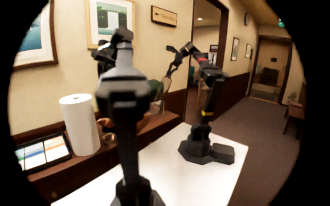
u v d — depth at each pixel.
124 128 0.233
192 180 0.545
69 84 0.763
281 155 1.667
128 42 0.381
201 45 5.197
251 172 1.448
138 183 0.331
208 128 0.651
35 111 0.666
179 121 1.764
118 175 0.563
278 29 3.200
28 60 0.570
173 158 0.671
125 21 0.879
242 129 2.395
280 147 1.840
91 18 0.727
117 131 0.234
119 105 0.212
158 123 0.932
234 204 1.100
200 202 0.450
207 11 3.121
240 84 3.525
